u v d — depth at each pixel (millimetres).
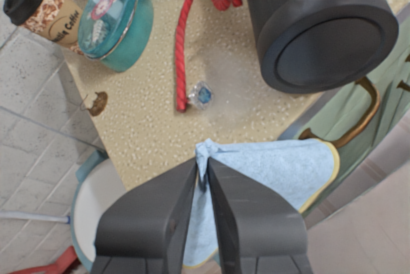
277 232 69
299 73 177
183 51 285
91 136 801
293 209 75
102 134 311
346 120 384
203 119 248
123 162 279
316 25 136
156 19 337
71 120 722
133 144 281
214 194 122
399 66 387
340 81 189
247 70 243
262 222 70
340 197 932
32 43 533
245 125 225
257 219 71
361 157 798
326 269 287
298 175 170
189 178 111
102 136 310
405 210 268
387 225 272
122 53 308
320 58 163
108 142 301
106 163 674
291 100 213
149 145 270
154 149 265
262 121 218
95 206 634
